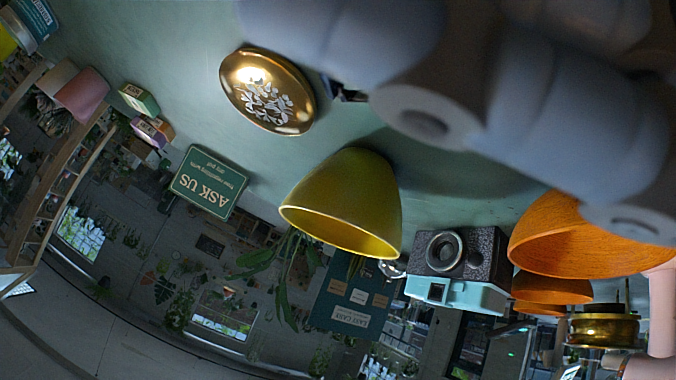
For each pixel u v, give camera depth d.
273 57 0.121
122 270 5.579
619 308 0.179
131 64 0.188
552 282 0.181
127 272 5.650
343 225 0.222
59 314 2.705
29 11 0.092
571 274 0.127
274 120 0.170
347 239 0.218
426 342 5.518
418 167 0.178
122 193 6.231
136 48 0.160
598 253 0.113
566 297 0.215
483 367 3.893
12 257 0.958
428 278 0.245
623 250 0.094
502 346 3.702
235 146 0.280
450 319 5.349
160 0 0.106
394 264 0.448
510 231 0.208
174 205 7.009
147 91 0.233
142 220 6.385
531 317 3.536
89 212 5.440
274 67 0.123
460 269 0.215
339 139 0.185
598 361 1.859
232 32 0.120
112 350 3.171
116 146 4.293
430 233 0.280
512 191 0.154
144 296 5.706
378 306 2.457
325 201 0.135
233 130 0.241
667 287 0.078
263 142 0.240
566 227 0.079
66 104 0.196
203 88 0.187
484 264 0.196
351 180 0.146
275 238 8.448
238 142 0.265
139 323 5.080
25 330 1.475
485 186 0.163
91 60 0.209
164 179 7.112
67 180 5.184
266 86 0.137
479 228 0.223
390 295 2.568
